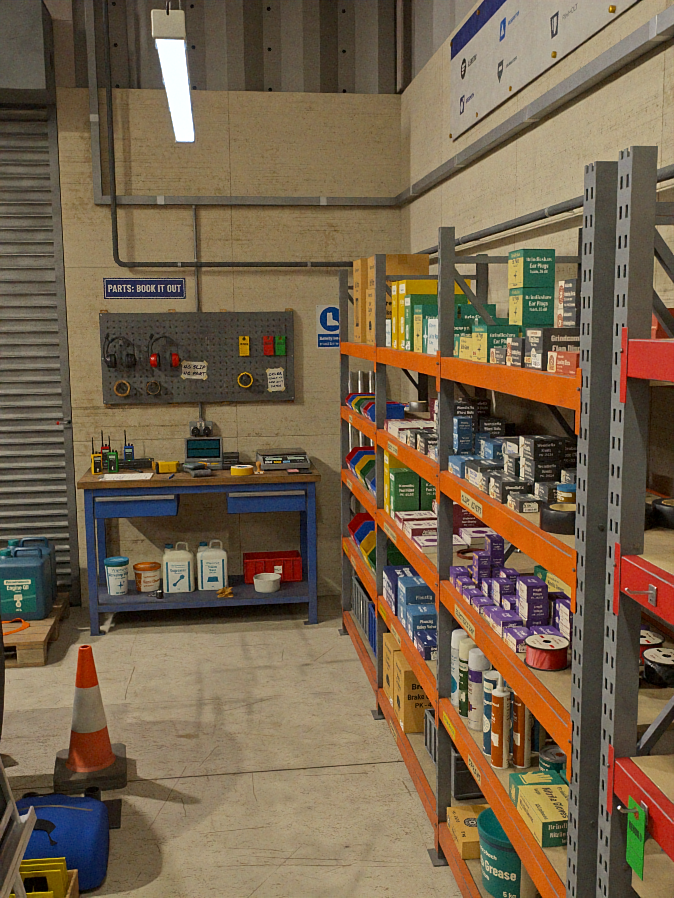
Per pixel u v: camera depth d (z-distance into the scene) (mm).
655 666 2126
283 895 2956
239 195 5758
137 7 5602
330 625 5574
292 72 5774
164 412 5877
